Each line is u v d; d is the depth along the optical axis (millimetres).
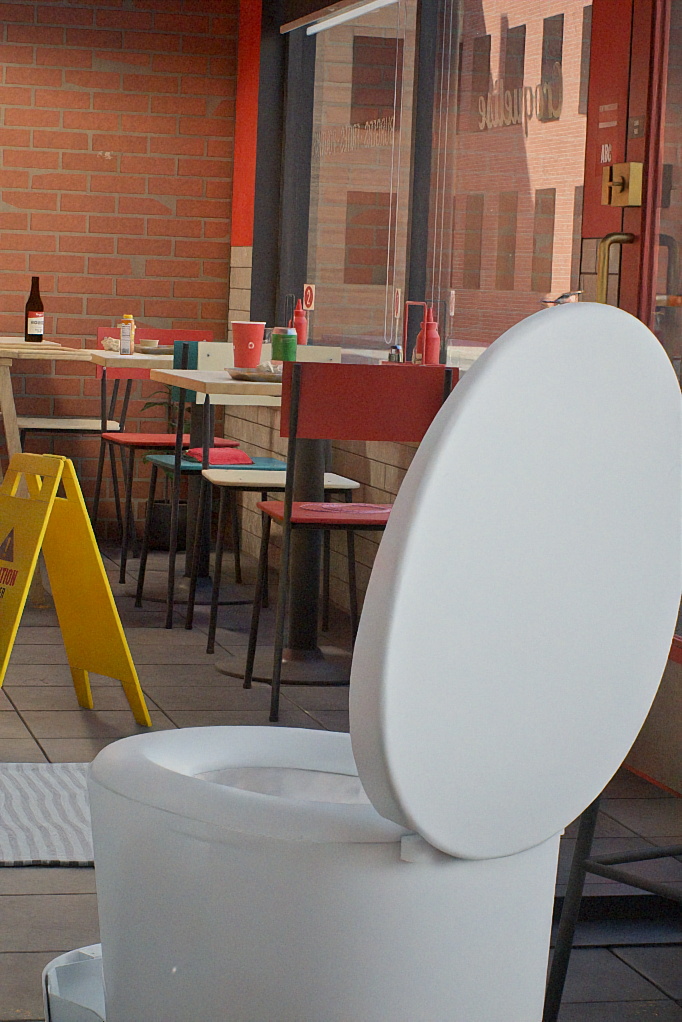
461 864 2155
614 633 2192
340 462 7499
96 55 9000
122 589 7747
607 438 2119
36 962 3517
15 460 5384
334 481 6601
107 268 9084
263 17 8727
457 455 1993
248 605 7489
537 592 2105
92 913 3801
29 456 5345
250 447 8780
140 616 7151
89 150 9028
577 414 2084
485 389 1997
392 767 2032
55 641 6592
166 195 9113
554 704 2158
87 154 9025
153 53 9050
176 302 9158
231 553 8893
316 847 2103
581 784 2213
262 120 8762
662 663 2252
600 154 5303
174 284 9150
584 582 2145
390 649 1995
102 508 9168
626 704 2230
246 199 8923
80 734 5279
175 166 9111
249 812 2140
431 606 2016
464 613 2046
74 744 5163
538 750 2158
